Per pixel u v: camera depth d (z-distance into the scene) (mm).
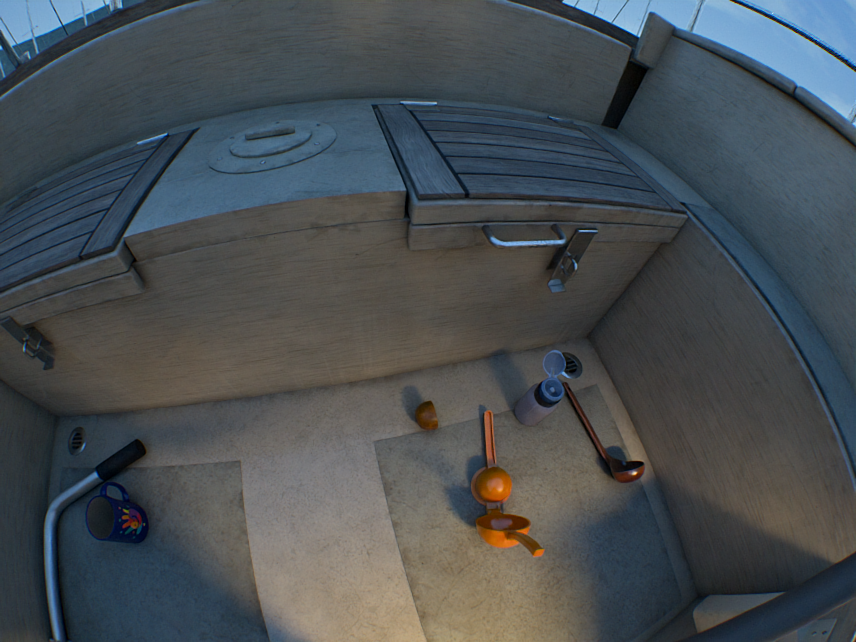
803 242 332
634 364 624
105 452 418
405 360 606
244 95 423
